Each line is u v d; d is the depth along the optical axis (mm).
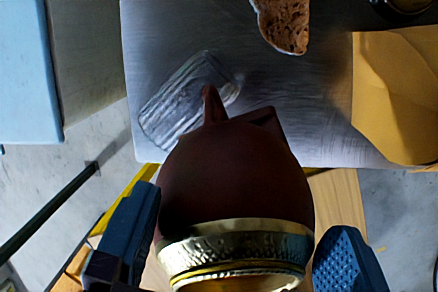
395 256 1427
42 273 1929
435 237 1345
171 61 310
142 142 357
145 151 362
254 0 257
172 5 282
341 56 285
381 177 1232
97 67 482
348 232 121
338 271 117
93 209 1518
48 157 1410
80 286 1120
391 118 221
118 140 1310
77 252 1210
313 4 265
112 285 65
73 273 1431
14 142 410
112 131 1293
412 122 187
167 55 307
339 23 270
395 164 328
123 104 1230
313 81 301
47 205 1025
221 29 289
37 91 364
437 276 1375
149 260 527
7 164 1483
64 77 386
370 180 1245
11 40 334
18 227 1726
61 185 1480
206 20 286
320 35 279
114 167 1377
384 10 248
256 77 307
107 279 71
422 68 156
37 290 2074
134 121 346
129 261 81
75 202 1518
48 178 1474
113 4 508
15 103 377
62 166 1422
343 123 316
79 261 1368
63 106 392
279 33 271
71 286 1135
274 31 270
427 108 173
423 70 156
